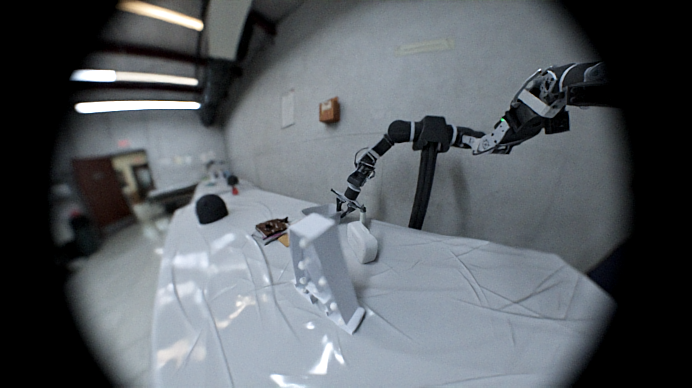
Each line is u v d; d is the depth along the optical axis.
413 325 0.165
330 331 0.169
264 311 0.190
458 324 0.140
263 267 0.303
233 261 0.305
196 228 0.442
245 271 0.280
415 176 0.751
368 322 0.184
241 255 0.335
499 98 0.325
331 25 0.609
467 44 0.295
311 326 0.176
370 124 0.801
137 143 1.138
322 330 0.170
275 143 1.498
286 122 1.262
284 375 0.093
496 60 0.250
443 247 0.357
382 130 0.772
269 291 0.236
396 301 0.220
